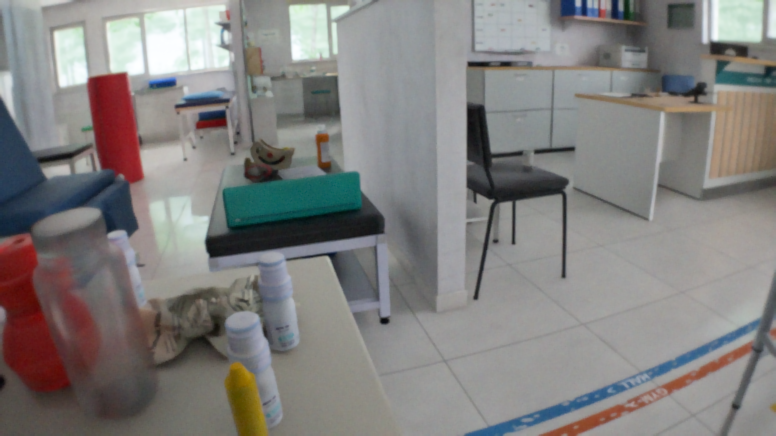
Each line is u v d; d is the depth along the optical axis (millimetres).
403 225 2226
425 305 1944
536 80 4398
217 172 4514
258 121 5720
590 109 3154
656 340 1569
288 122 7930
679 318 1686
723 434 994
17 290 244
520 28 4689
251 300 357
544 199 3248
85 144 4052
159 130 6744
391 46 2037
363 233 1666
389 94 2169
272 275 314
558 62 4953
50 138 4627
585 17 4554
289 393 287
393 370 1537
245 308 349
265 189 1592
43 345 256
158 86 6657
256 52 5411
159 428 251
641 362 1460
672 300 1823
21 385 275
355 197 1703
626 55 4663
